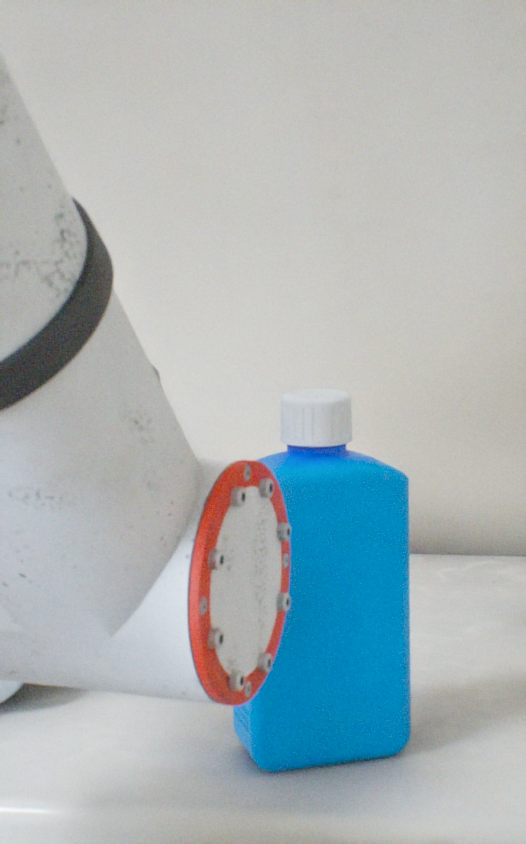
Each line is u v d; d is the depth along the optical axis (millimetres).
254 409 1047
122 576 401
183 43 1011
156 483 394
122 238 1042
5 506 369
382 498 629
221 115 1015
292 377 1038
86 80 1027
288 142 1010
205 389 1050
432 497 1035
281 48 1000
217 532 417
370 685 641
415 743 670
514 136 983
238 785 626
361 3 986
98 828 606
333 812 596
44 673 442
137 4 1012
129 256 1043
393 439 1033
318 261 1020
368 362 1026
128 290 1048
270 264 1026
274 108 1007
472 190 994
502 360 1010
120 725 701
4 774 645
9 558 389
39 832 611
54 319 337
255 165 1016
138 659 420
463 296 1007
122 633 417
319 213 1014
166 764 651
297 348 1033
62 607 406
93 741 681
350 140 1002
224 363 1045
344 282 1020
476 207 995
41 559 387
